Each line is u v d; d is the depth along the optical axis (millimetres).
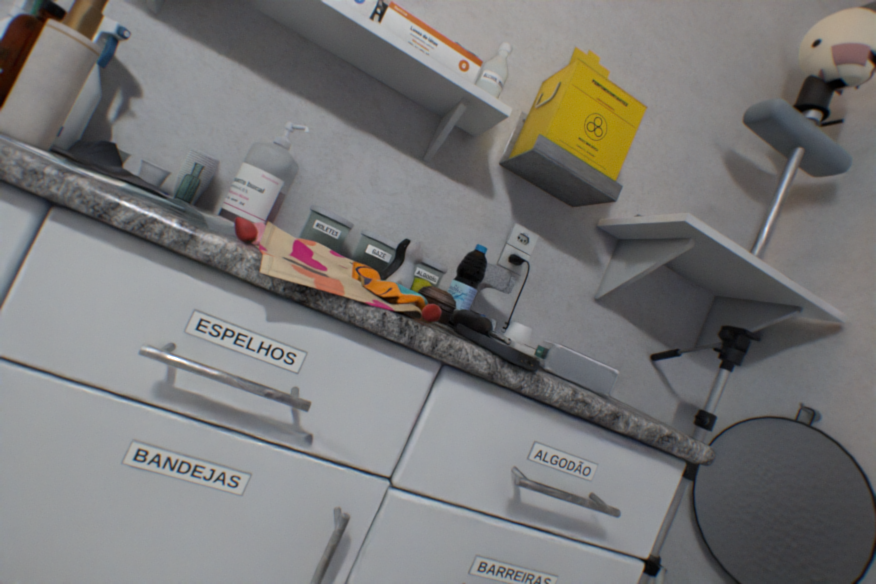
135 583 439
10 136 500
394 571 518
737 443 1198
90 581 427
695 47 1262
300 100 967
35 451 407
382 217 1037
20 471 404
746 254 976
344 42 904
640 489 615
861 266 1137
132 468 431
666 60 1236
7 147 371
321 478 485
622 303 1249
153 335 428
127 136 878
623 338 1258
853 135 1298
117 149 782
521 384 524
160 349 398
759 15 1323
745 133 1338
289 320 464
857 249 1162
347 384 487
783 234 1366
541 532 579
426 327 491
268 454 467
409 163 1047
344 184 1007
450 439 526
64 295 405
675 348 1316
